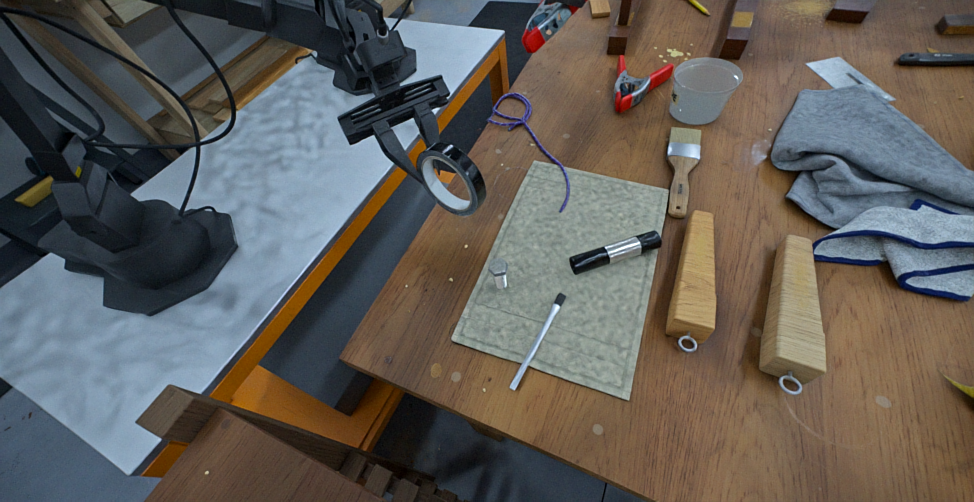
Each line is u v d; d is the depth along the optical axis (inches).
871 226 19.46
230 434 13.77
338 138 30.94
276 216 26.68
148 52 79.70
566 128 29.35
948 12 31.02
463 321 21.02
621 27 33.70
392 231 48.66
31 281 25.94
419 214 49.73
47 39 63.85
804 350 16.42
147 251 22.00
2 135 66.25
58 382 21.34
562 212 24.49
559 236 23.45
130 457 18.50
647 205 23.98
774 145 24.83
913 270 18.88
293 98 35.34
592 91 31.59
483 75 36.67
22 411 55.11
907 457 15.54
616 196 24.70
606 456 16.68
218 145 32.50
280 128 32.81
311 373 39.11
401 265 23.94
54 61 69.10
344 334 41.18
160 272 23.10
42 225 72.78
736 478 15.69
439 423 46.83
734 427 16.71
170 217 23.09
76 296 24.73
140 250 21.79
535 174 26.72
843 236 19.61
